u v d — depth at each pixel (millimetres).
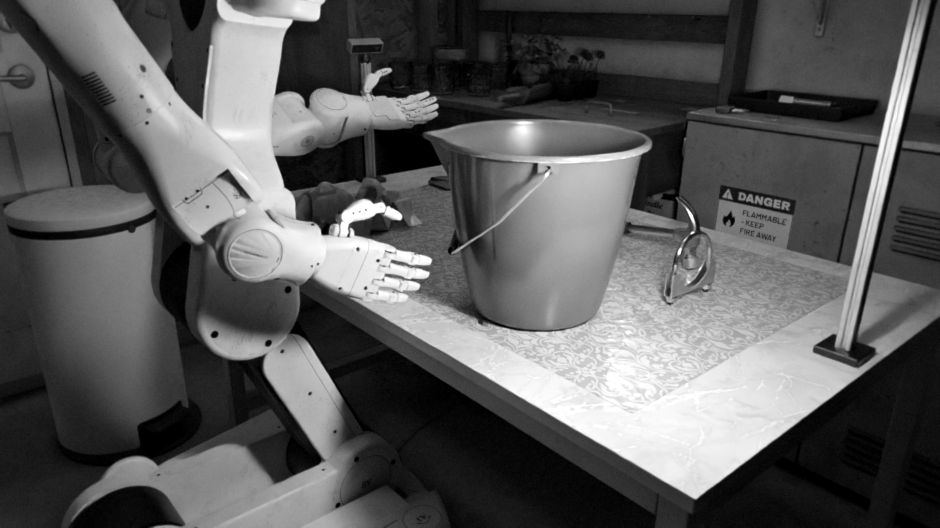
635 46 2421
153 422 1964
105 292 1782
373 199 1569
